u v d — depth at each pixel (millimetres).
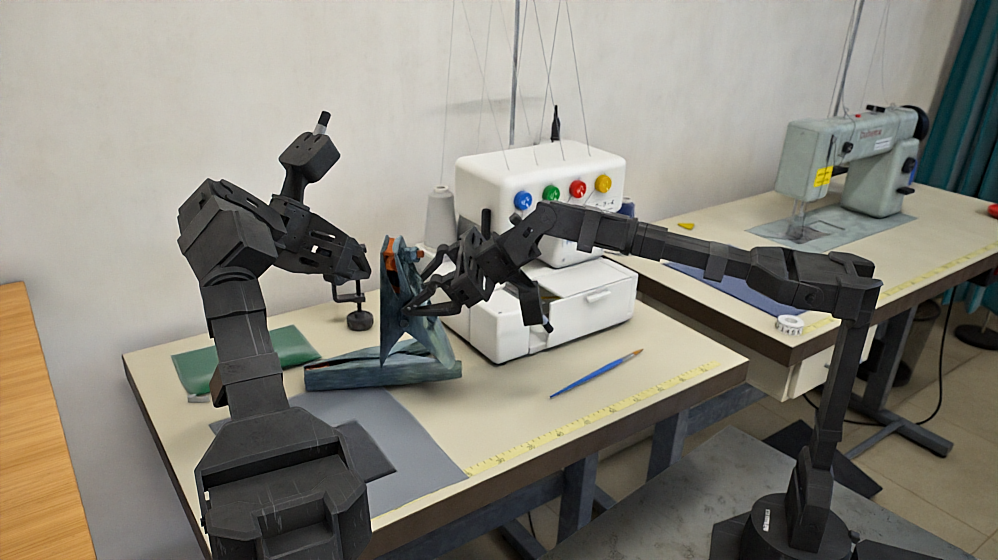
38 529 600
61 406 1131
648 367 1129
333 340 1173
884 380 2236
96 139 1022
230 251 580
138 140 1054
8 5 908
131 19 992
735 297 1366
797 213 1832
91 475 1203
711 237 1656
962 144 2440
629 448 2139
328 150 718
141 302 1145
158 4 1005
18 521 607
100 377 1151
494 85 1389
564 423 989
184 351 1127
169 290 1164
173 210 1121
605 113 1592
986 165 2459
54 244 1040
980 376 2579
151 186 1089
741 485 1109
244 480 480
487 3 1313
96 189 1046
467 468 896
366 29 1196
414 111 1307
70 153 1009
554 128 1250
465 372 1098
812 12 1900
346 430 955
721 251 799
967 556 992
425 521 840
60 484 649
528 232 871
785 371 1274
